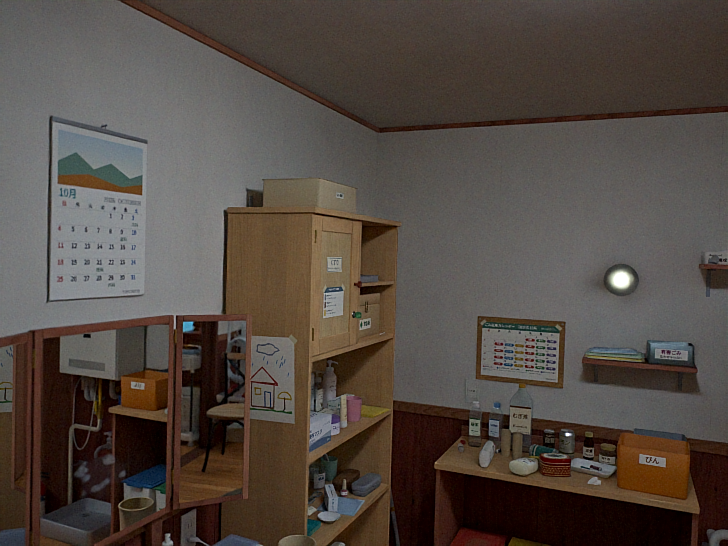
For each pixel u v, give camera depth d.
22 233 1.367
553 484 2.414
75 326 1.423
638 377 2.713
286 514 1.942
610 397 2.761
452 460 2.647
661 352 2.531
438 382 3.086
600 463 2.591
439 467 2.602
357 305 2.230
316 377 2.489
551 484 2.417
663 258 2.667
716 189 2.583
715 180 2.584
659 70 2.114
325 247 1.994
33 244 1.393
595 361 2.608
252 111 2.161
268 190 2.059
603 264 2.766
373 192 3.180
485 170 2.977
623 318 2.735
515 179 2.920
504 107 2.688
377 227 2.596
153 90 1.719
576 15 1.662
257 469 1.985
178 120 1.816
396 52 2.005
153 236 1.739
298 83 2.402
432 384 3.099
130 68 1.638
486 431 2.968
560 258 2.841
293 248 1.920
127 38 1.625
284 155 2.367
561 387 2.840
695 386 2.624
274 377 1.953
